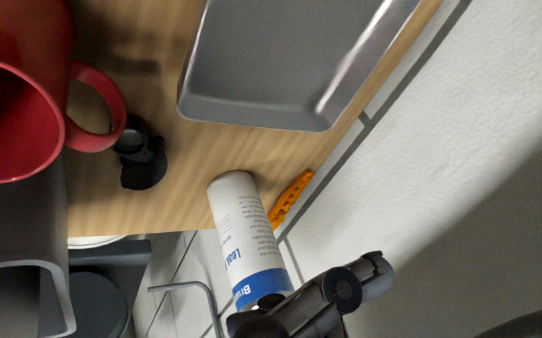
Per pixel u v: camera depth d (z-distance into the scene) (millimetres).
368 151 374
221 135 338
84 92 256
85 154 301
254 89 304
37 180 214
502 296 245
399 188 337
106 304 585
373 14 284
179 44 252
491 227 258
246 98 308
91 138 187
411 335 314
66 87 172
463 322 270
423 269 309
